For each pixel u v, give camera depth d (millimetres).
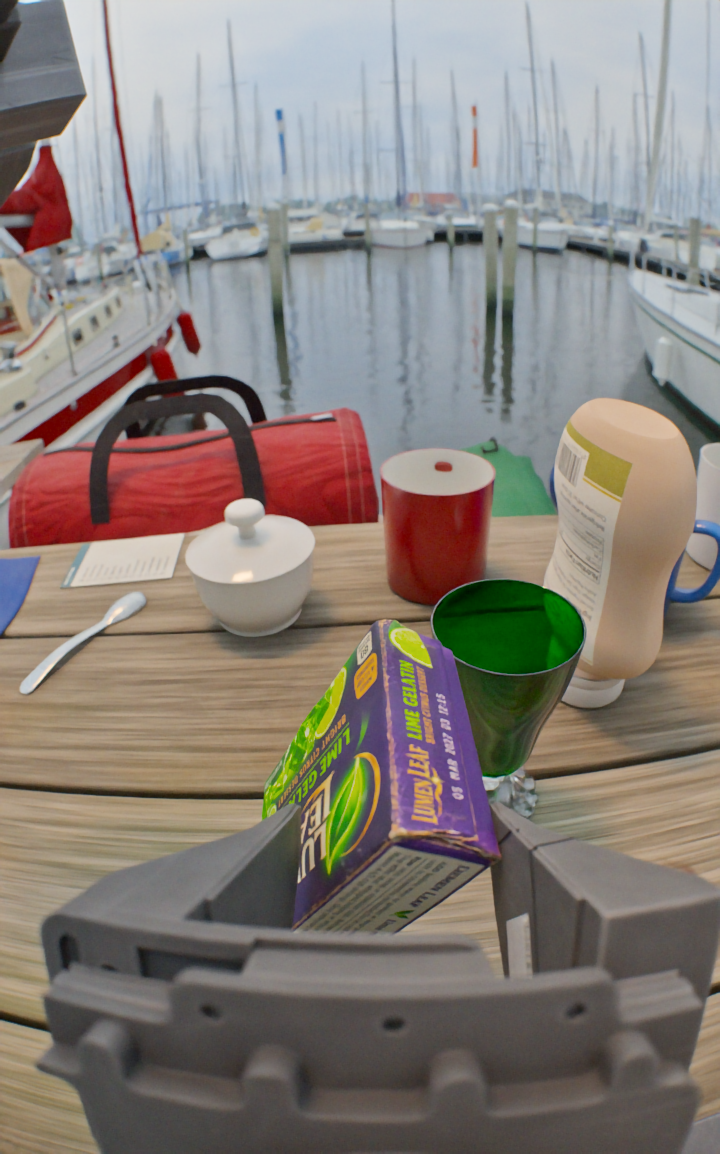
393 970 62
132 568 518
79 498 806
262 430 886
